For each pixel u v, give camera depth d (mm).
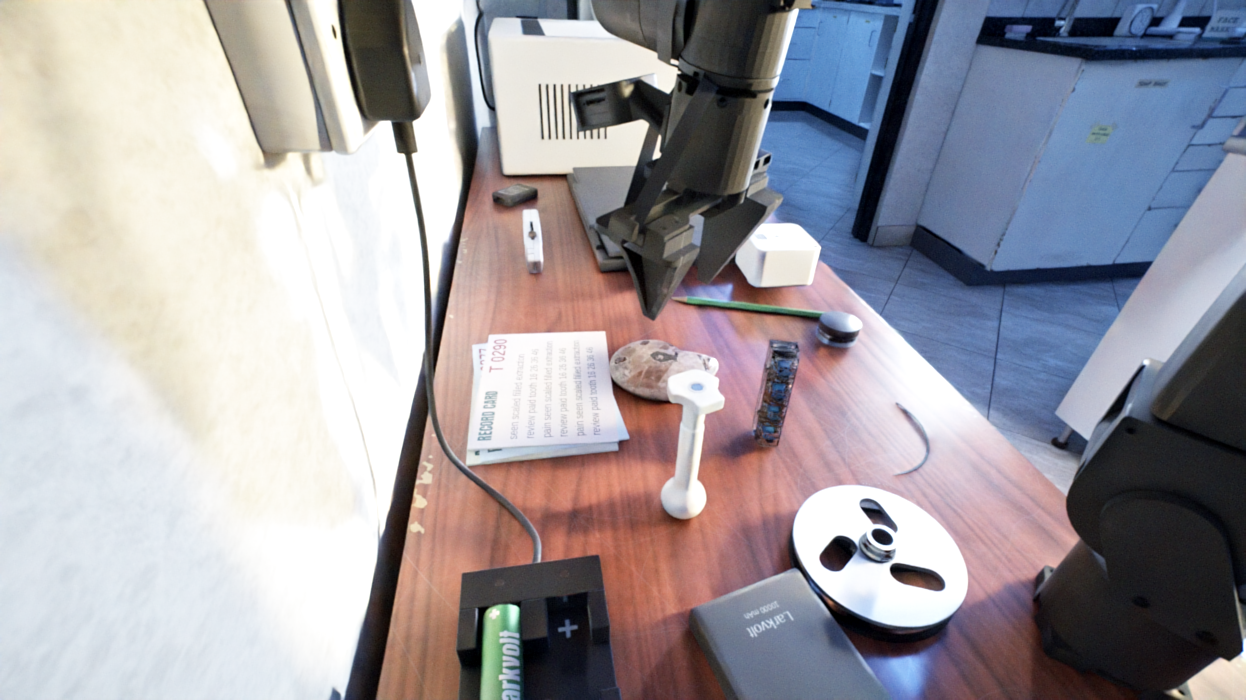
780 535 339
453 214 753
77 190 132
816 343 521
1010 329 2055
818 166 3770
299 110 214
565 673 258
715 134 307
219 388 179
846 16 4484
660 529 340
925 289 2299
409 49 227
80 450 126
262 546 197
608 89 338
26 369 115
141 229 150
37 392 117
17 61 121
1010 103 2071
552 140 866
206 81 187
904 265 2489
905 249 2641
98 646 128
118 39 150
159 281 155
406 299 444
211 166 185
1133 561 229
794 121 4956
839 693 249
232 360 187
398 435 388
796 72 5106
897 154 2419
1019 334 2027
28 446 115
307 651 225
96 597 128
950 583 297
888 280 2353
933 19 2152
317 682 232
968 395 1708
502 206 784
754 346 513
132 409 142
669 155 296
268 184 224
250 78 206
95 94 140
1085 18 2215
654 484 370
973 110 2241
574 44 795
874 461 395
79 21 139
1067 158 1992
